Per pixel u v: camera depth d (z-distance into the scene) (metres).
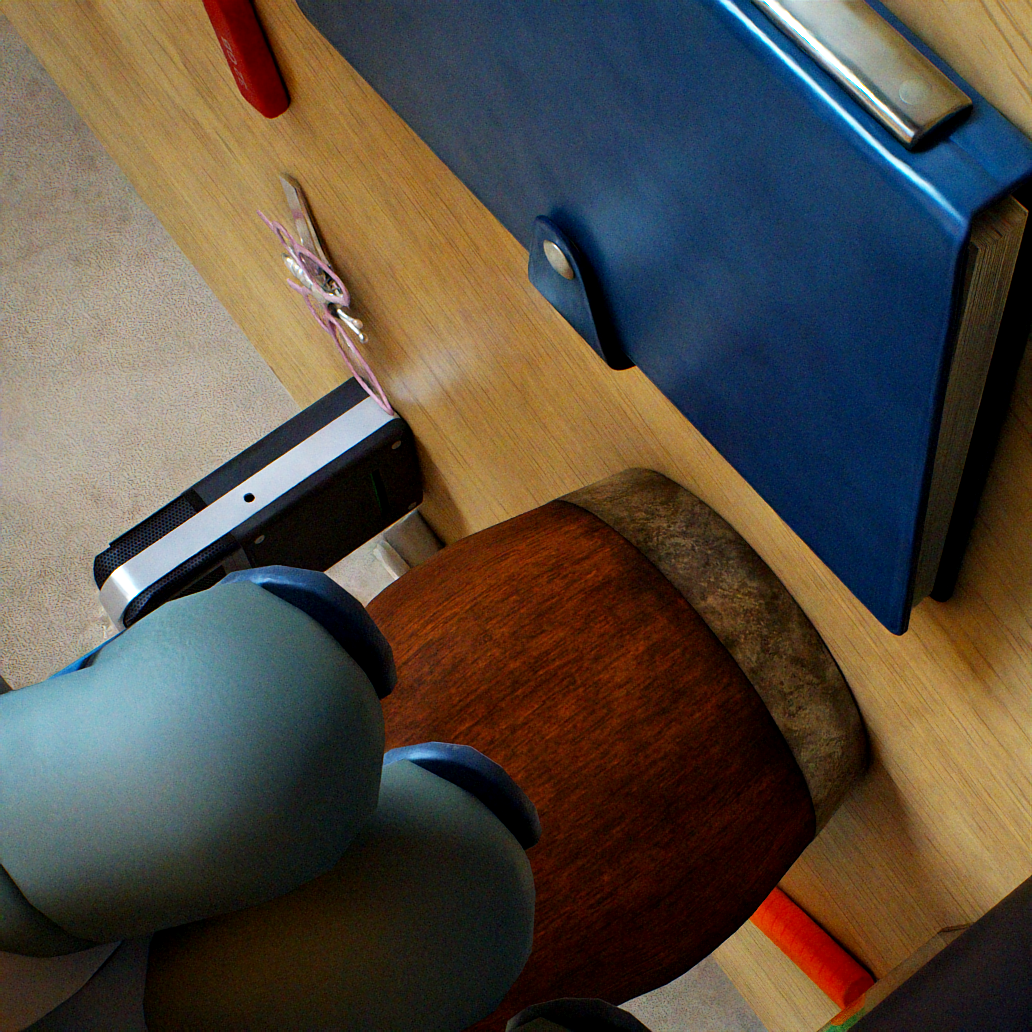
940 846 0.543
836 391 0.363
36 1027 0.166
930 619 0.447
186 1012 0.167
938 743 0.493
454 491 0.742
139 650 0.138
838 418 0.371
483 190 0.460
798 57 0.300
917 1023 0.345
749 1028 0.943
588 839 0.485
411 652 0.497
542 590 0.499
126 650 0.139
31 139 0.891
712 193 0.349
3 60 0.890
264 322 0.826
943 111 0.292
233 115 0.658
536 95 0.389
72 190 0.894
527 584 0.501
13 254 0.886
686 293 0.394
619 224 0.399
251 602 0.142
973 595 0.419
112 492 0.890
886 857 0.590
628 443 0.541
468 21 0.393
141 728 0.136
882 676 0.495
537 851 0.482
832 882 0.657
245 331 0.870
